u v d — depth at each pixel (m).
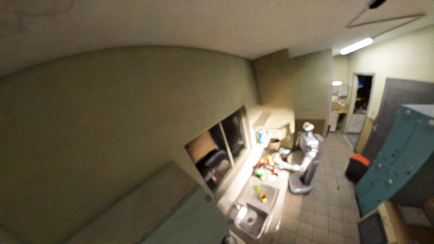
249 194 1.181
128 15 0.170
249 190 1.235
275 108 1.555
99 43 0.193
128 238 0.154
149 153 0.434
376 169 0.568
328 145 2.104
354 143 1.648
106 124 0.285
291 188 1.492
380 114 0.732
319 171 1.646
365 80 1.659
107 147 0.289
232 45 0.714
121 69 0.303
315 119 1.868
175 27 0.330
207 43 0.582
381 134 0.713
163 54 0.439
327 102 1.530
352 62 1.296
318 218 0.948
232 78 0.965
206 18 0.333
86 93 0.215
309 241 0.751
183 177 0.376
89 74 0.211
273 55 1.147
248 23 0.432
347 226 0.613
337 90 1.981
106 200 0.260
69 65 0.147
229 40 0.614
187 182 0.344
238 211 1.004
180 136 0.571
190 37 0.451
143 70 0.379
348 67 1.511
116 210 0.250
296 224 1.044
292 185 1.515
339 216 0.786
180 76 0.539
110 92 0.286
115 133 0.315
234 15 0.348
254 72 1.461
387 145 0.452
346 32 0.450
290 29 0.521
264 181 1.281
